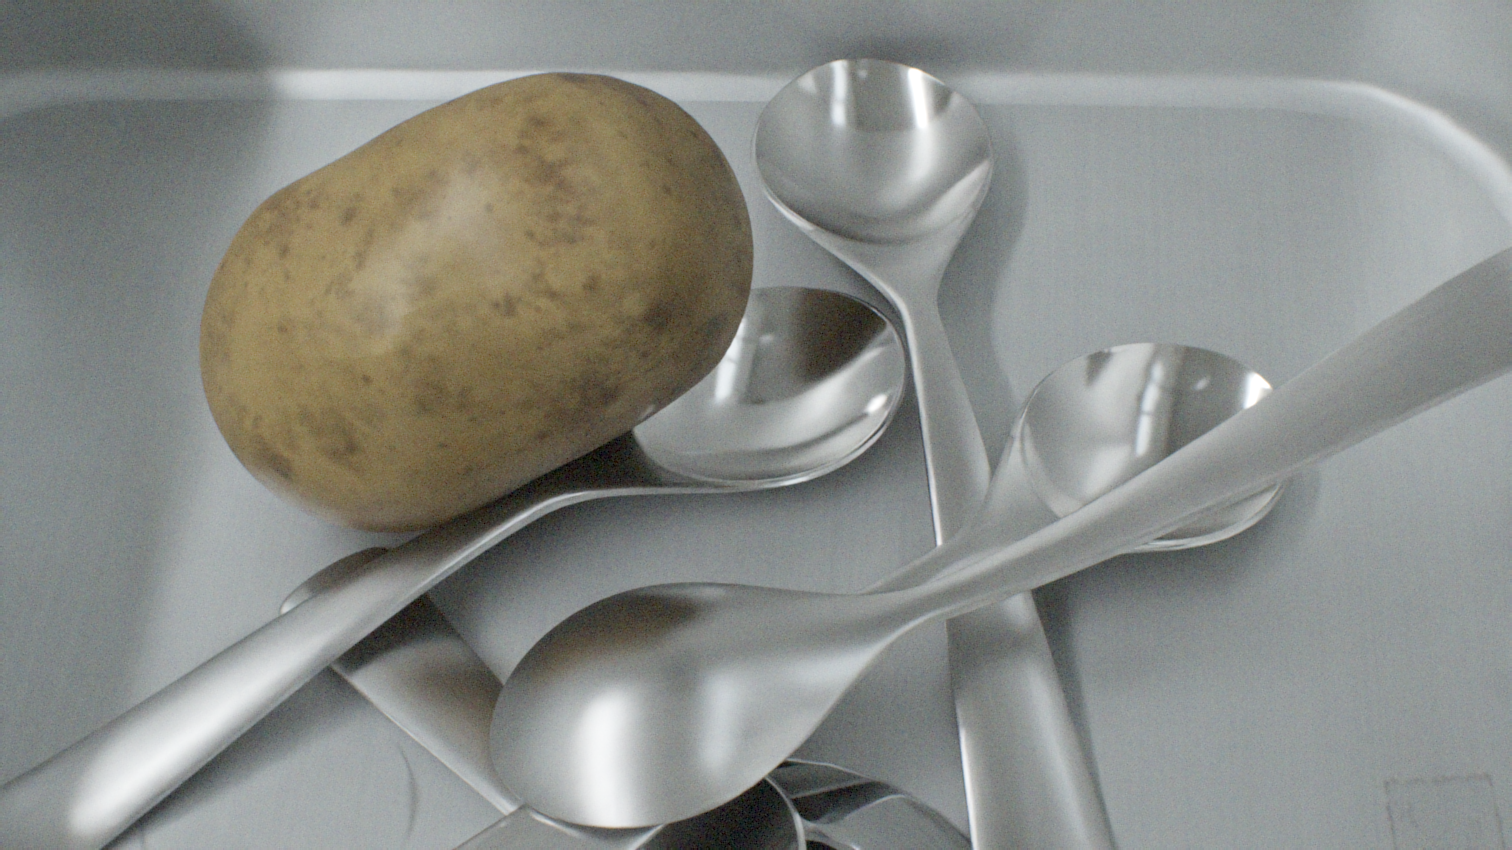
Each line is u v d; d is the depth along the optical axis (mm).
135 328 514
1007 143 528
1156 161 522
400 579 453
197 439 496
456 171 422
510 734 423
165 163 542
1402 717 439
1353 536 463
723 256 439
